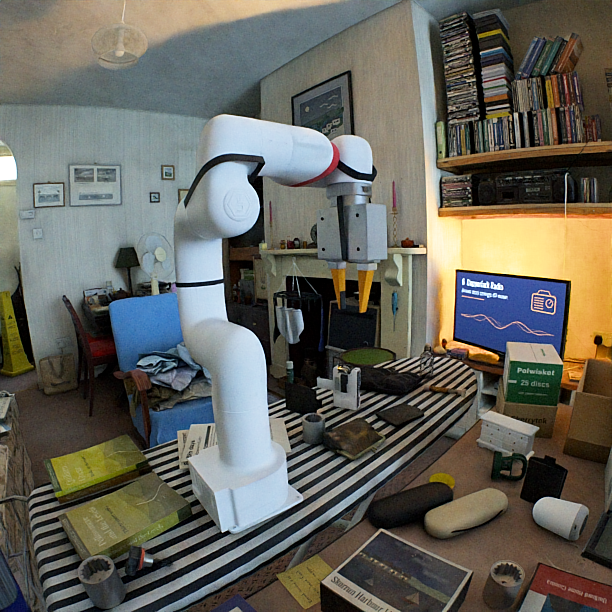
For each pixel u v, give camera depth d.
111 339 2.744
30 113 2.455
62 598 0.296
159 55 2.189
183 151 3.539
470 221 2.143
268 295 3.149
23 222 2.599
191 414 1.768
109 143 3.013
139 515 0.441
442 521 0.471
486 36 1.522
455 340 2.041
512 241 1.954
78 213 2.930
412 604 0.312
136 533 0.407
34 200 2.626
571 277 1.714
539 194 1.526
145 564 0.359
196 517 0.479
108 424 2.266
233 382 0.454
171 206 3.547
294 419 0.799
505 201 1.670
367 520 0.536
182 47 2.131
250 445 0.477
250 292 3.694
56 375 2.712
